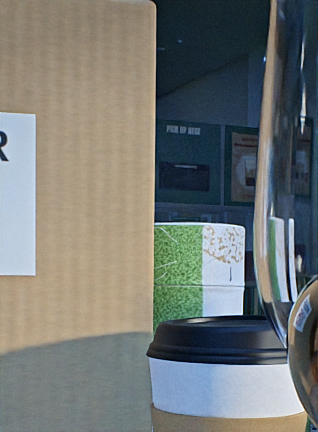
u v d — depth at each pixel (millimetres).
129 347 376
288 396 306
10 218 357
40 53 357
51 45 358
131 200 372
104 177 368
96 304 371
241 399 299
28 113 357
